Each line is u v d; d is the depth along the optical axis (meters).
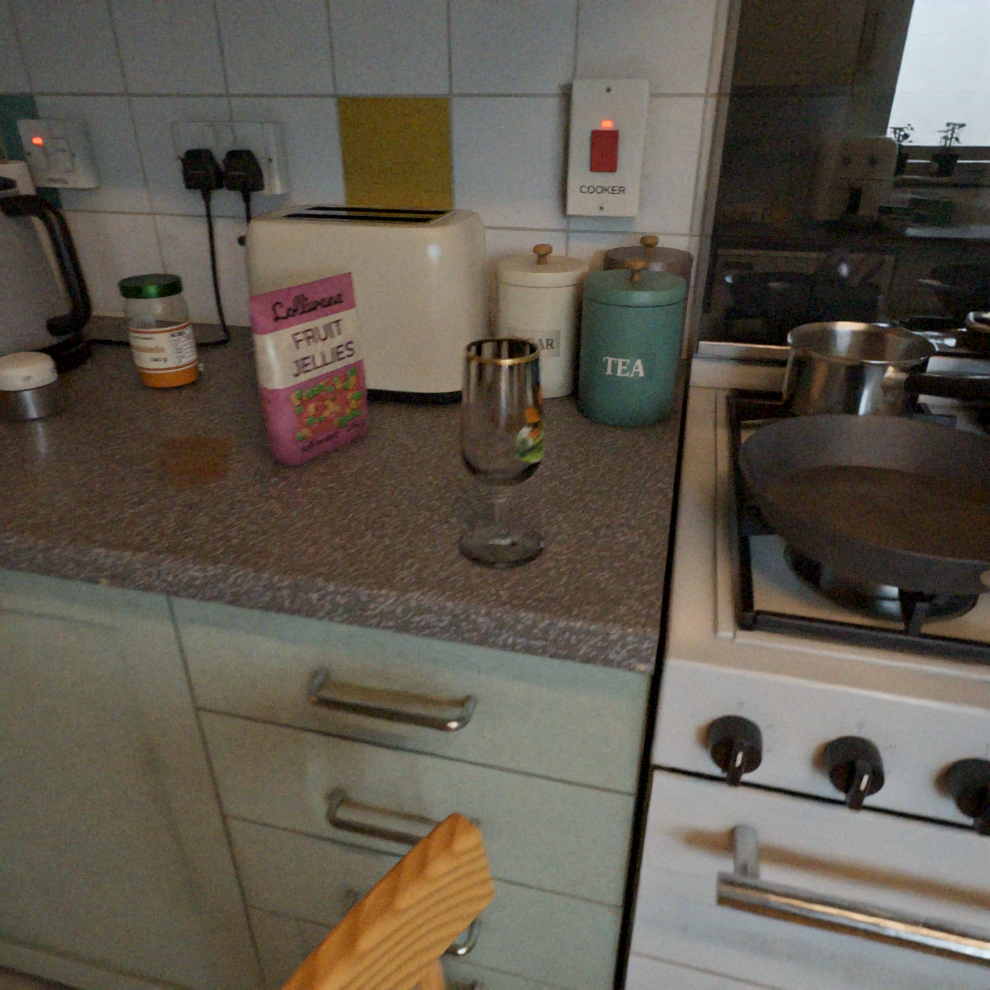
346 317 0.729
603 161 0.883
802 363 0.765
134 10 0.980
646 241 0.884
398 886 0.384
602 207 0.909
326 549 0.593
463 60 0.912
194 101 1.015
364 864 0.743
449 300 0.806
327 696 0.603
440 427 0.804
